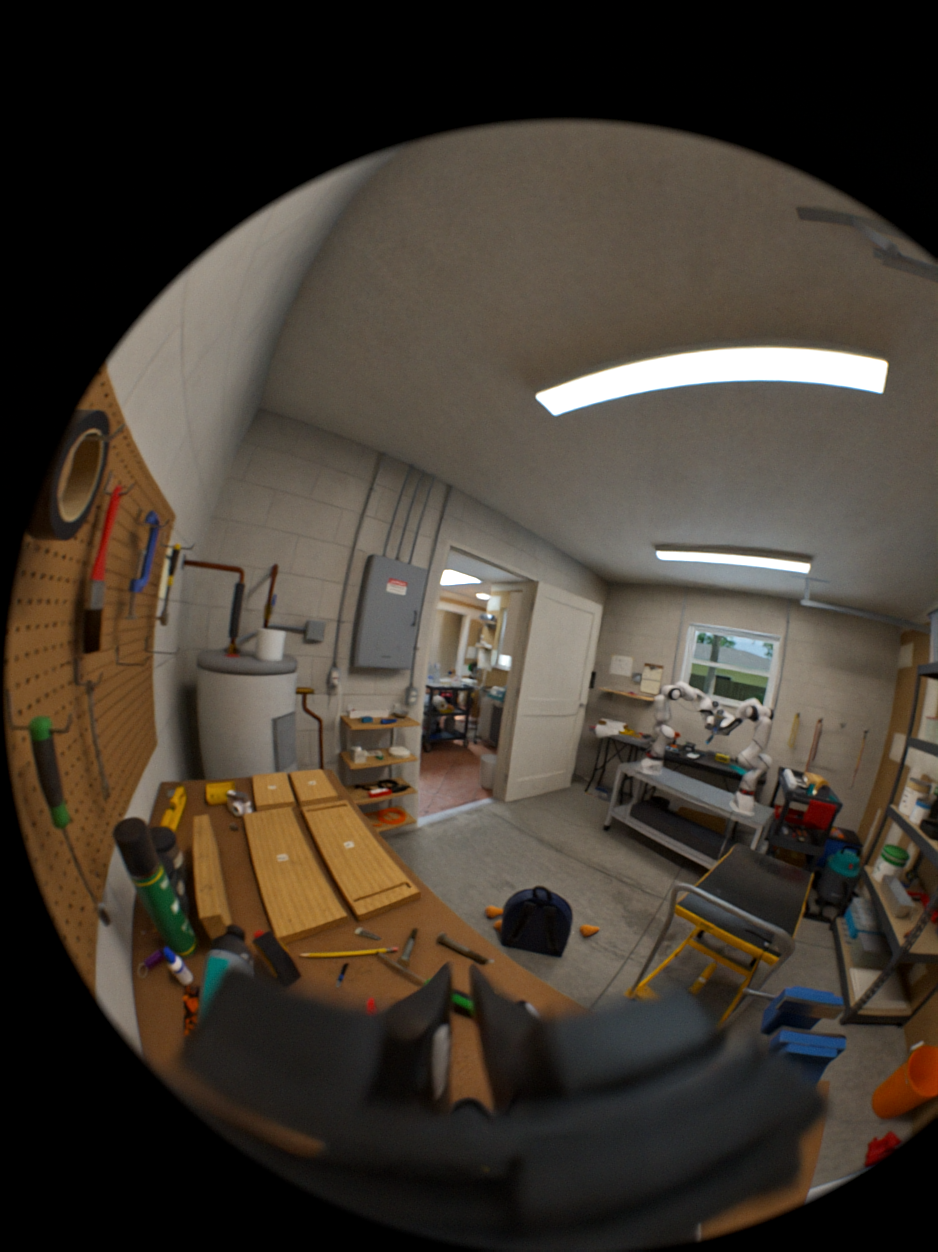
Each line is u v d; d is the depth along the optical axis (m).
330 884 0.436
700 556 2.170
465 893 1.536
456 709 4.244
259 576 0.981
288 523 1.029
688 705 3.203
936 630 0.924
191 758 0.745
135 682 0.233
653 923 1.495
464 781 3.098
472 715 5.084
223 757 0.660
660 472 1.331
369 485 1.325
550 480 1.614
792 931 0.708
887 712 2.000
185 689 0.705
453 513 1.846
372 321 0.426
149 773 0.294
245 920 0.247
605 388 0.781
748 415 0.759
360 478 1.266
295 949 0.260
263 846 0.415
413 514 1.615
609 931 1.415
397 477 1.446
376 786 1.672
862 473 0.732
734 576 2.518
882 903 0.812
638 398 0.850
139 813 0.203
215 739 0.641
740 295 0.291
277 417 0.734
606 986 1.031
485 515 2.067
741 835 2.693
